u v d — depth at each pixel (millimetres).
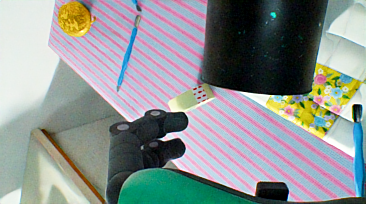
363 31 234
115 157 169
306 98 271
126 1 389
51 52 561
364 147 250
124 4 393
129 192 135
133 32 384
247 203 113
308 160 282
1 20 450
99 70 454
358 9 233
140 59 394
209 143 351
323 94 261
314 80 263
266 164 310
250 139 316
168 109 381
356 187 255
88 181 597
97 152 719
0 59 488
